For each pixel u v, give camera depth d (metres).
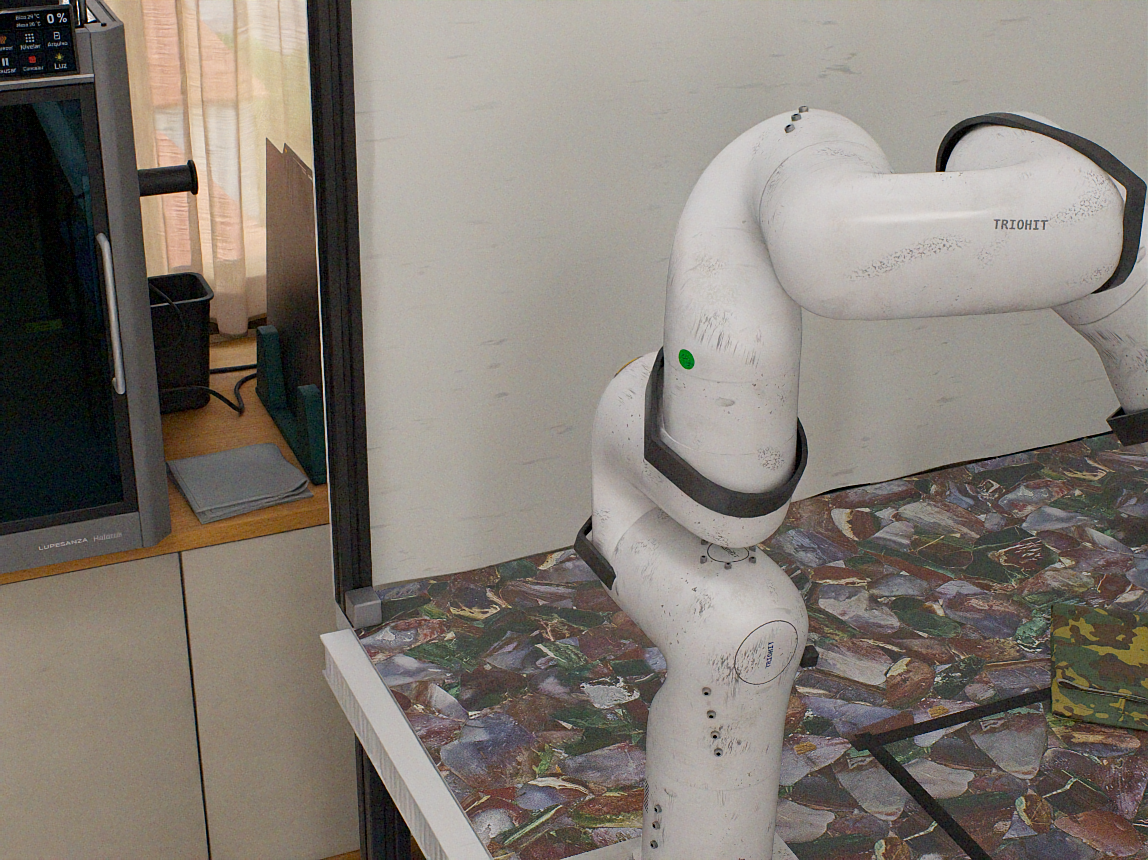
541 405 1.687
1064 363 1.962
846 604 1.685
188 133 2.351
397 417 1.627
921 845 1.363
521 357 1.653
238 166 2.401
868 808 1.404
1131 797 1.422
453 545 1.710
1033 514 1.857
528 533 1.746
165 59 2.294
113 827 2.232
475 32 1.490
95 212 1.817
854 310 0.937
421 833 1.410
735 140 1.041
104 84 1.763
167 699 2.183
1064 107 1.805
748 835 1.181
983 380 1.926
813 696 1.545
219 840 2.311
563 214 1.608
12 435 2.140
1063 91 1.796
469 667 1.575
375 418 1.618
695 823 1.171
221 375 2.498
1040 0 1.737
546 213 1.599
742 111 1.639
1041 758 1.468
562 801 1.404
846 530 1.817
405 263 1.561
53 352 2.370
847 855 1.351
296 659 2.238
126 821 2.237
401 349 1.597
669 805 1.177
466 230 1.567
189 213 2.396
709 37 1.589
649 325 1.703
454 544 1.710
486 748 1.466
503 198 1.571
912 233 0.913
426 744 1.469
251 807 2.310
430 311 1.590
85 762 2.173
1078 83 1.799
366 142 1.496
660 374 1.121
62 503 1.987
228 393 2.444
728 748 1.140
